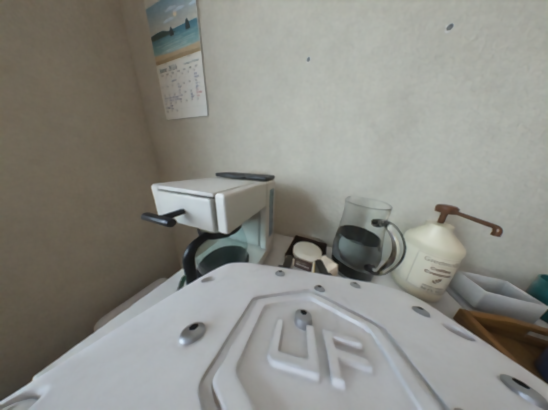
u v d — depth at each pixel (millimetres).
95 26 477
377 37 290
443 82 272
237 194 193
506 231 294
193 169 612
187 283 200
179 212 186
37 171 415
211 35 421
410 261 281
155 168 704
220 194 172
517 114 249
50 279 460
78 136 475
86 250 525
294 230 497
